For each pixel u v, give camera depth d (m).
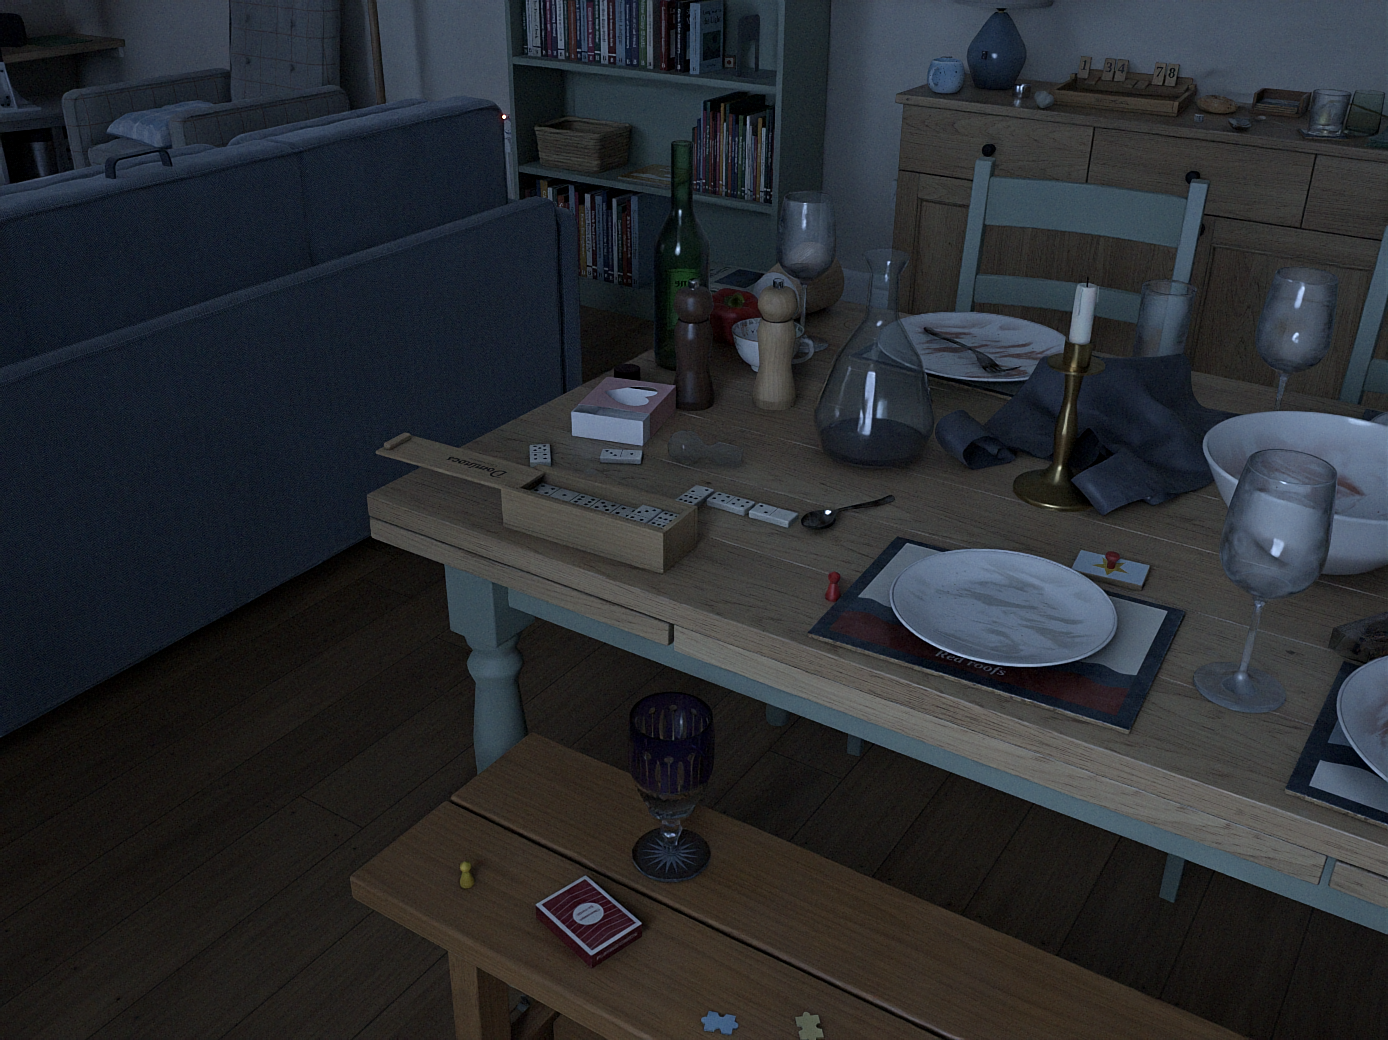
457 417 2.934
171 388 2.276
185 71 5.470
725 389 1.724
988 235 3.386
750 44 3.963
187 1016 1.756
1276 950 1.872
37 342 2.183
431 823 1.424
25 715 2.198
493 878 1.350
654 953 1.261
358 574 2.807
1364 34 3.112
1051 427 1.599
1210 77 3.335
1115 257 3.228
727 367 1.795
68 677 2.249
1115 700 1.103
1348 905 1.072
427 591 2.746
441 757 2.255
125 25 5.567
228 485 2.437
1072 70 3.516
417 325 2.749
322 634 2.597
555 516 1.337
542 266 3.049
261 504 2.516
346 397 2.634
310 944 1.873
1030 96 3.333
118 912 1.925
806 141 3.886
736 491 1.458
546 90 4.339
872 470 1.509
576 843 1.398
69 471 2.148
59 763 2.231
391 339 2.696
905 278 3.555
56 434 2.110
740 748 2.283
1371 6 3.081
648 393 1.634
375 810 2.132
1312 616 1.232
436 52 4.693
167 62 5.510
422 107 2.879
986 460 1.532
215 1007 1.771
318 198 2.606
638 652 1.420
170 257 2.354
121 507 2.251
